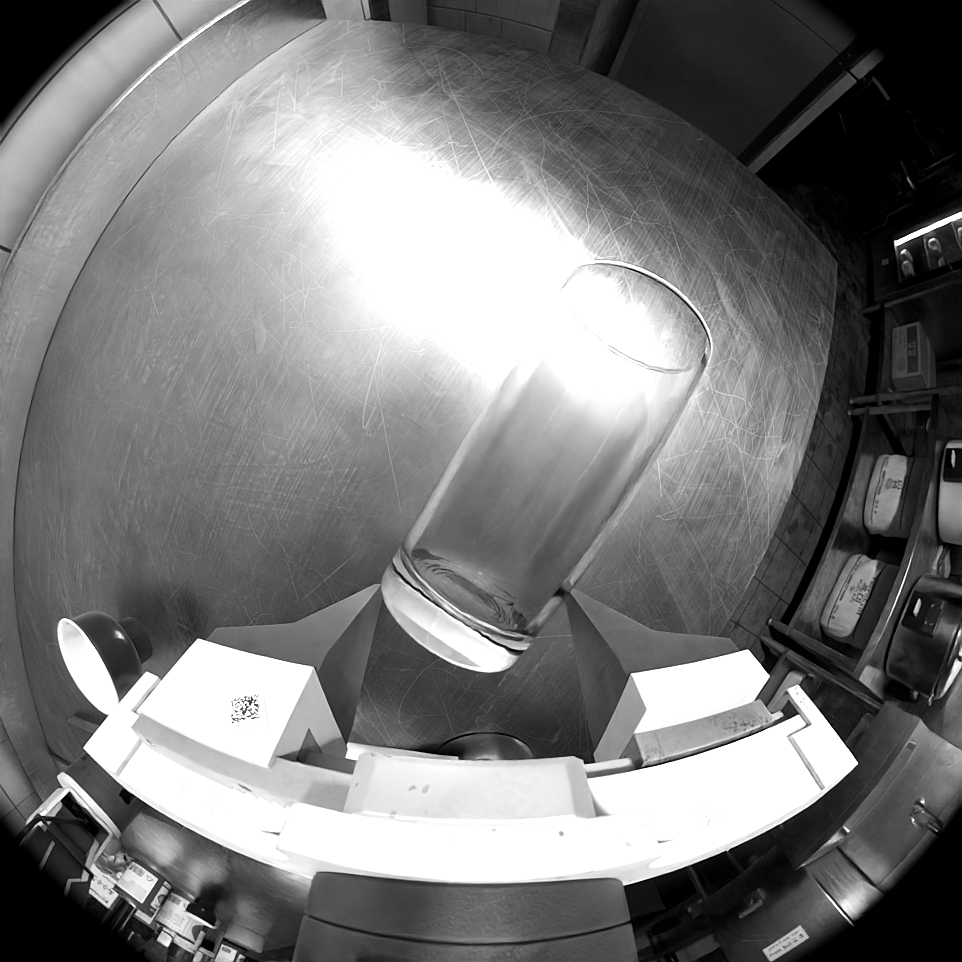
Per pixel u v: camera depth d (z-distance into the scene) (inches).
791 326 6.75
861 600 30.49
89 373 6.02
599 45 25.27
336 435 6.47
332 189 6.16
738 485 6.85
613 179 6.40
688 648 2.95
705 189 6.48
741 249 6.60
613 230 6.47
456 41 5.89
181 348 6.20
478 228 6.37
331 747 2.71
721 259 6.59
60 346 5.85
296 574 6.56
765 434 6.83
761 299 6.68
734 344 6.70
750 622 42.96
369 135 6.10
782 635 43.60
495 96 6.14
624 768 2.17
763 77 15.73
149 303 6.06
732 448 6.81
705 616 6.98
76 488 6.16
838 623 33.13
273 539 6.51
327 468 6.49
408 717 6.80
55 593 6.21
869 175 40.65
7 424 4.86
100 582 6.32
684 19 13.77
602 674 3.29
